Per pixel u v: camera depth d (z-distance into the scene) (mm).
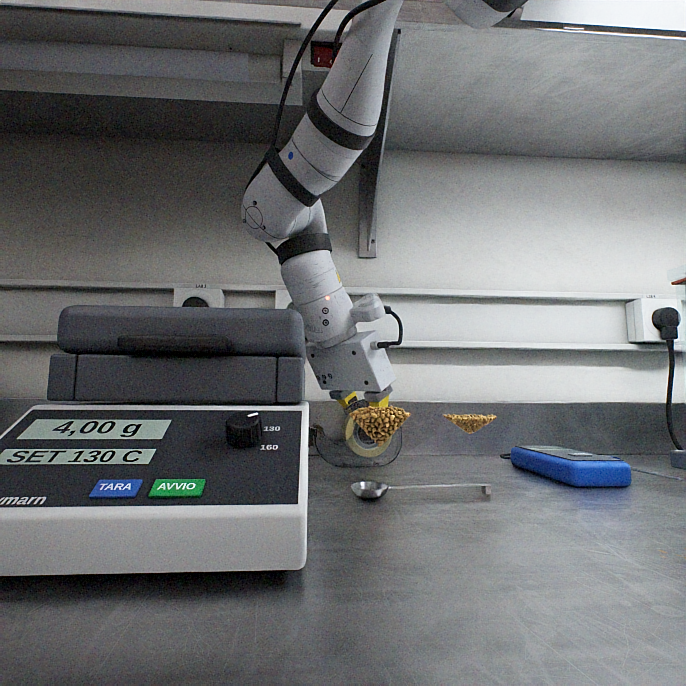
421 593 214
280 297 688
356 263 757
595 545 285
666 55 565
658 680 149
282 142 766
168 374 324
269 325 334
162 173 753
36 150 742
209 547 221
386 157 785
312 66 512
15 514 218
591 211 801
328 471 555
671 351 708
